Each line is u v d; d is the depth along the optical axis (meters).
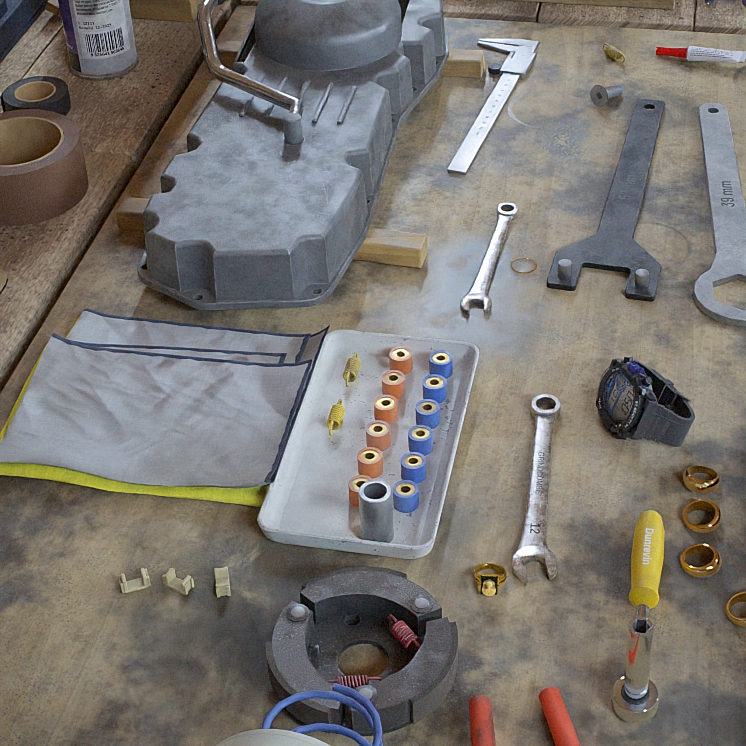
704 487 0.916
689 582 0.866
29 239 1.169
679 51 1.350
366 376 1.018
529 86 1.328
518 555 0.880
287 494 0.931
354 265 1.125
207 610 0.863
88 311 1.079
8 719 0.808
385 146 1.200
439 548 0.895
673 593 0.860
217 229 1.056
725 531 0.896
